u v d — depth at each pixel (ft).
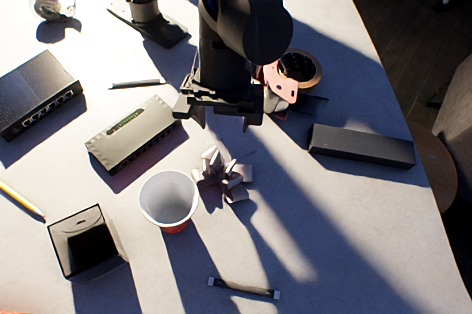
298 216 1.806
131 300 1.540
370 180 1.949
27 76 1.894
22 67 1.920
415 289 1.686
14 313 1.342
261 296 1.607
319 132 1.957
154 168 1.846
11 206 1.668
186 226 1.721
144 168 1.840
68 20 2.282
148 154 1.880
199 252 1.670
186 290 1.586
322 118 2.112
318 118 2.109
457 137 3.289
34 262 1.561
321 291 1.644
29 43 2.160
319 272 1.685
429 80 6.013
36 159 1.798
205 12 1.095
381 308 1.629
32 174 1.758
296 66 2.200
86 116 1.949
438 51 6.435
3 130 1.722
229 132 1.998
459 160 3.467
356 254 1.744
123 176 1.807
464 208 4.883
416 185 1.967
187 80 1.477
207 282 1.611
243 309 1.573
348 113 2.151
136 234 1.678
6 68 2.051
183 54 2.232
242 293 1.605
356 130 2.098
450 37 6.694
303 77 2.248
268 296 1.593
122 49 2.201
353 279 1.684
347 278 1.684
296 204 1.836
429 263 1.757
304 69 2.179
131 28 2.293
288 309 1.592
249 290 1.592
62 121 1.919
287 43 1.027
